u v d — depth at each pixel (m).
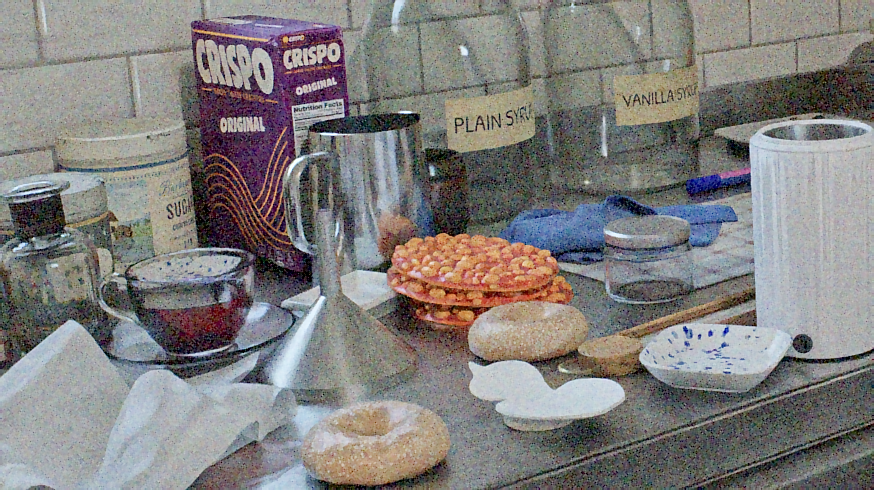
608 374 1.056
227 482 0.904
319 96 1.321
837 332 1.070
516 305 1.141
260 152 1.341
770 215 1.065
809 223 1.052
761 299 1.092
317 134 1.256
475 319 1.183
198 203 1.499
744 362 1.058
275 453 0.943
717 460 0.995
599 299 1.238
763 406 1.014
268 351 1.138
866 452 1.043
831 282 1.061
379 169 1.254
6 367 1.122
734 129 1.835
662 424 0.969
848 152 1.045
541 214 1.423
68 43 1.416
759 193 1.072
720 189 1.607
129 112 1.460
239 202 1.375
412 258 1.207
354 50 1.596
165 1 1.466
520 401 0.998
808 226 1.053
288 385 1.036
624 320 1.181
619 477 0.946
